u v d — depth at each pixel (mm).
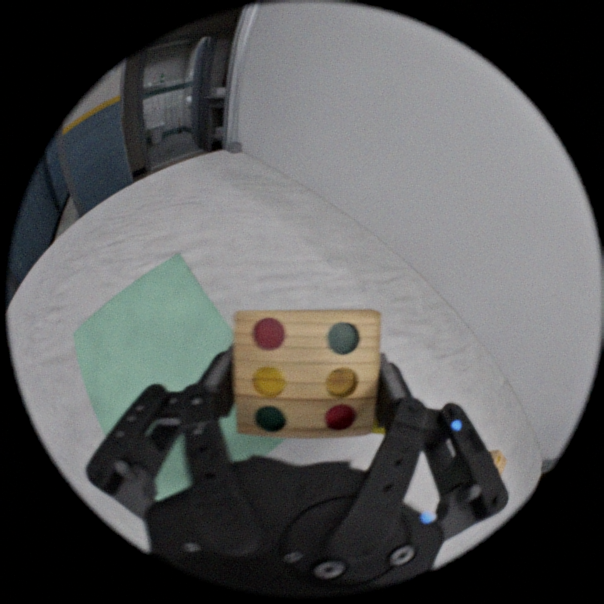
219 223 365
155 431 61
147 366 207
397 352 294
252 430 86
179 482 140
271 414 92
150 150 2367
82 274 241
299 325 91
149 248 306
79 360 168
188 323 252
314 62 221
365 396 89
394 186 330
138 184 413
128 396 178
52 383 118
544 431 172
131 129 1203
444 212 285
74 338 179
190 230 344
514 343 264
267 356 90
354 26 97
